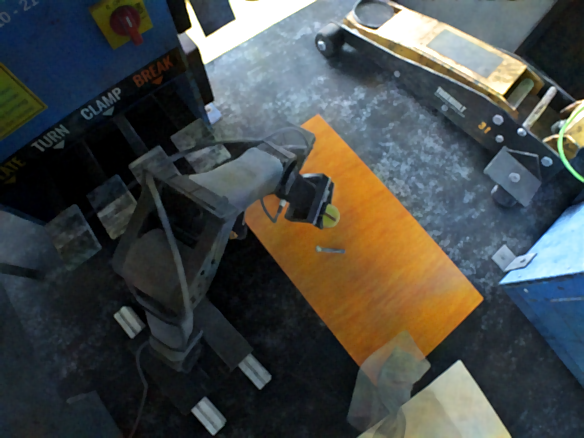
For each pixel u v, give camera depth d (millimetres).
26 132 444
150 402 633
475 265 720
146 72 511
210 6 635
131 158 749
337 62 868
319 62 867
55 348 656
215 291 698
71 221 582
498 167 691
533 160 660
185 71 568
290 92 838
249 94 835
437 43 729
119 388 638
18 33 333
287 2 927
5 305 653
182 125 650
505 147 706
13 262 706
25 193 619
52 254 713
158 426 620
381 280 707
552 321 596
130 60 473
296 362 660
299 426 626
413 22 781
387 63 803
